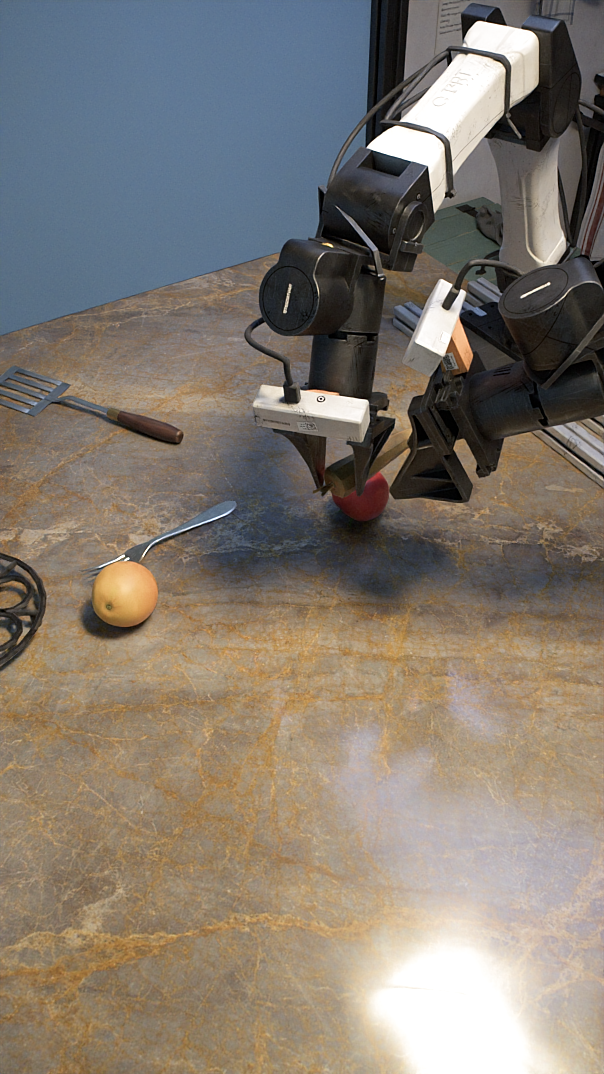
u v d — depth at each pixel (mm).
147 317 1268
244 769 745
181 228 1286
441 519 962
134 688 806
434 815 714
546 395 652
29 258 1189
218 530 953
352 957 634
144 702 795
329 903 663
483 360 1118
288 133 1281
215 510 971
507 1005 609
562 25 721
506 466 1025
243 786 734
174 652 835
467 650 834
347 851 692
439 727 773
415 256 706
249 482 1008
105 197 1193
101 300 1289
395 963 631
